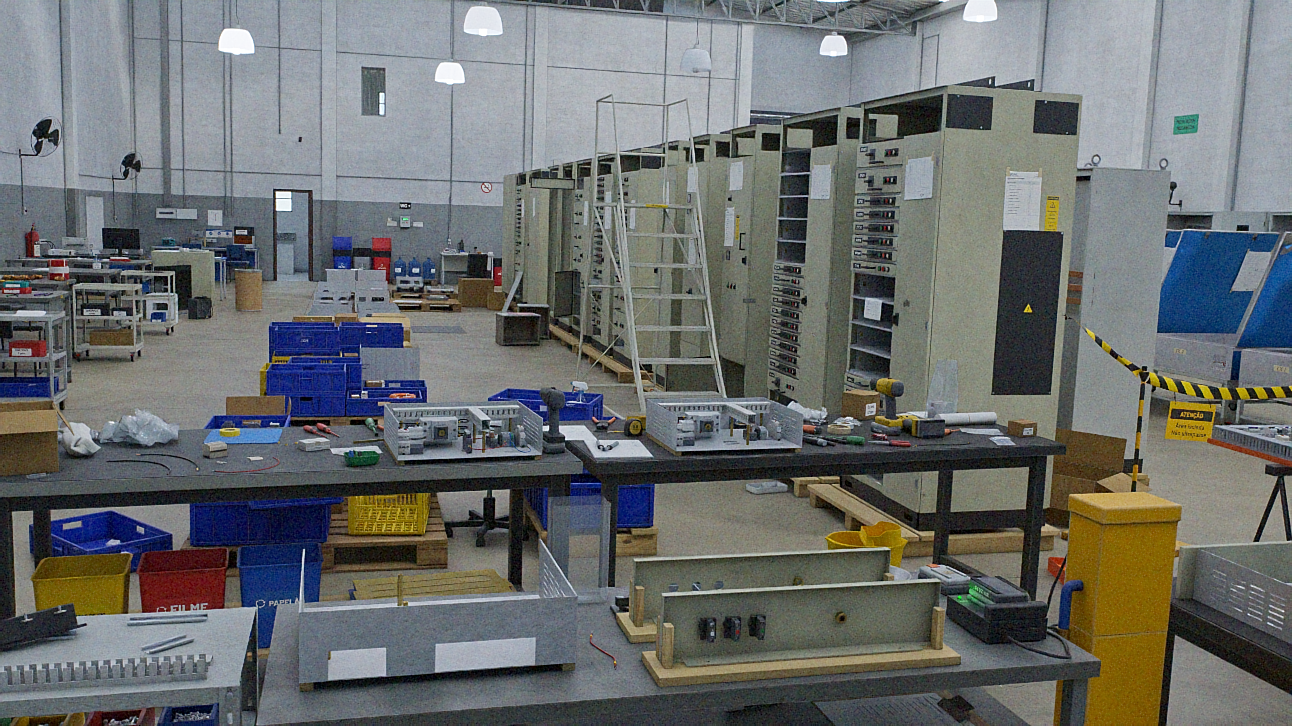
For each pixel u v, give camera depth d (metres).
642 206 8.833
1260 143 18.093
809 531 6.334
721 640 2.188
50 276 11.831
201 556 3.980
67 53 18.661
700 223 8.760
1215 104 19.033
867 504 6.506
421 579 4.432
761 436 4.371
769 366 8.018
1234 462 8.711
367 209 26.114
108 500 3.556
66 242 17.323
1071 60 22.824
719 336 9.082
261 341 14.252
